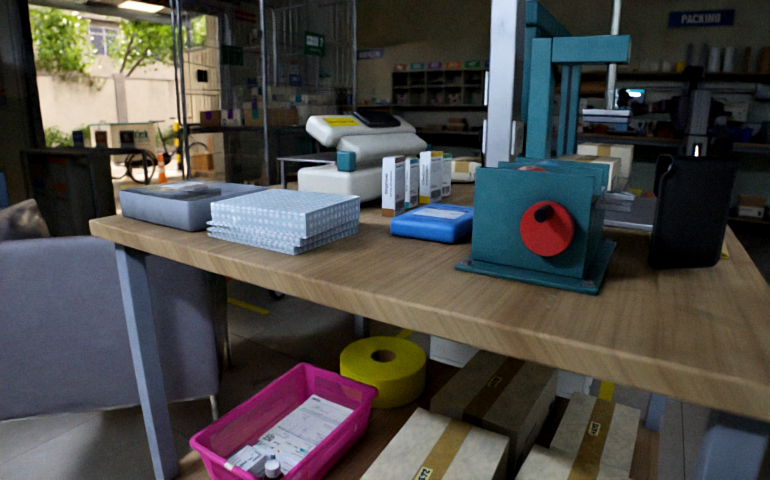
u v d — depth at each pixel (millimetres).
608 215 821
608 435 988
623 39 827
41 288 966
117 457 1319
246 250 631
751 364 331
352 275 536
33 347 987
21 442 1353
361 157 890
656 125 4707
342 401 1187
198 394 1140
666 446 1379
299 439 1022
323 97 2774
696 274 539
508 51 1100
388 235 715
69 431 1420
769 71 3938
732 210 4352
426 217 711
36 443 1353
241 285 2781
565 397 1409
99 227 796
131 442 1388
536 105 943
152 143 7280
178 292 1061
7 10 3566
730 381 316
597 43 853
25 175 3552
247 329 2205
